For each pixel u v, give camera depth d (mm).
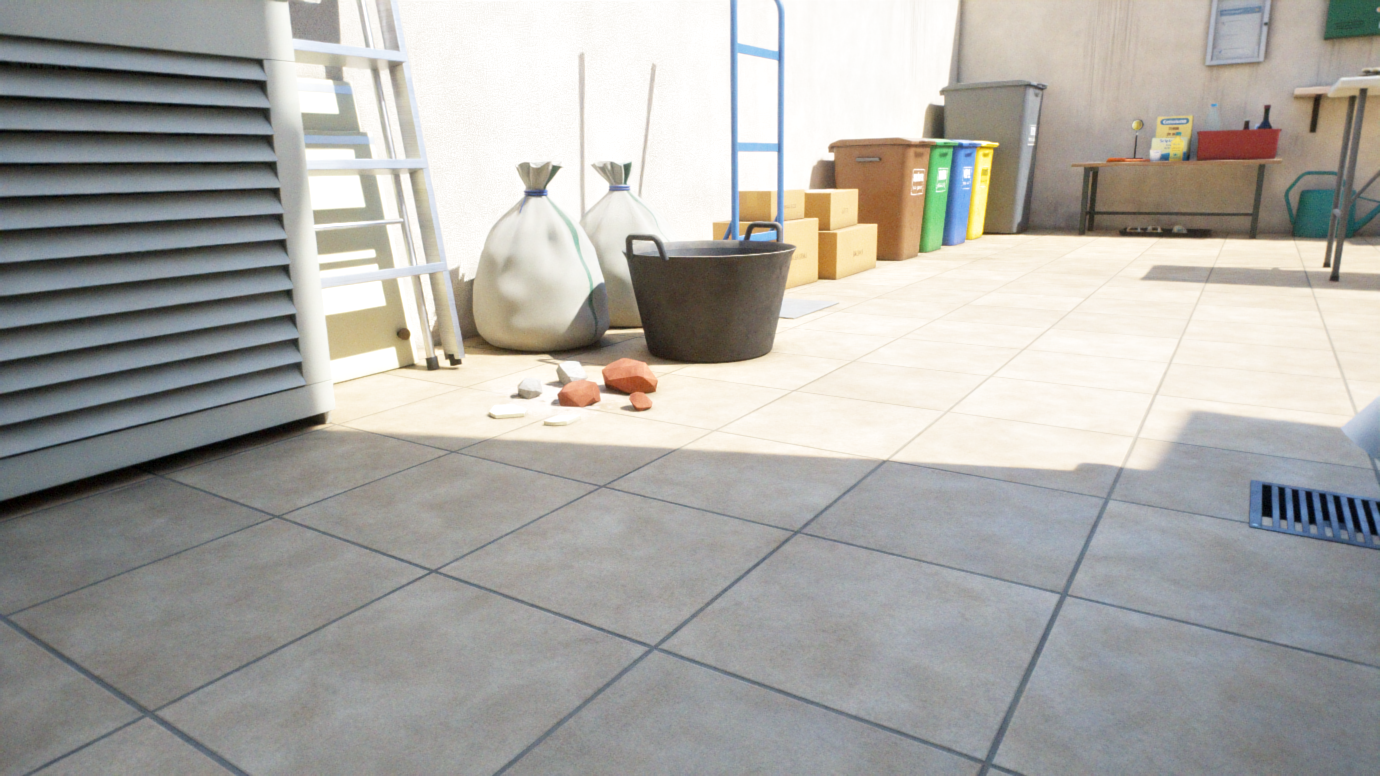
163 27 1334
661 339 2147
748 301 2074
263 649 883
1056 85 5800
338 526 1188
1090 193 5819
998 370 1993
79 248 1271
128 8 1291
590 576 1027
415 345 2181
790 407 1725
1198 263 3910
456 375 2055
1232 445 1444
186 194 1408
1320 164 5112
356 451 1507
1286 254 4191
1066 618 911
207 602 983
